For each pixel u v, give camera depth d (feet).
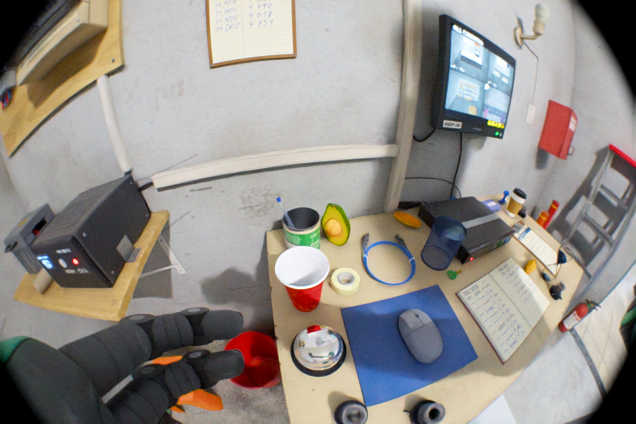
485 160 1.811
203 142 1.171
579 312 1.403
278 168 1.421
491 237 1.292
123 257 0.872
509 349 0.652
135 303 2.001
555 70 0.995
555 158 2.284
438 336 0.789
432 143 1.547
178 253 1.667
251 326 2.815
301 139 1.327
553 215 2.371
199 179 1.317
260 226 1.696
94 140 0.852
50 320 0.806
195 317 0.301
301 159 1.349
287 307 1.121
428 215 1.633
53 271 0.518
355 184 1.649
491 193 2.223
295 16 0.798
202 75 0.910
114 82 0.699
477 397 0.528
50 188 0.816
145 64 0.728
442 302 1.050
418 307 1.050
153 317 0.254
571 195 2.019
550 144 1.615
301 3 0.752
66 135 0.698
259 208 1.587
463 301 1.024
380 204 1.844
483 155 1.758
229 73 0.952
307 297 0.942
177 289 1.971
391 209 1.824
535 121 1.575
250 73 0.985
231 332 0.314
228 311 0.338
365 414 0.538
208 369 0.268
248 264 1.944
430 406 0.509
